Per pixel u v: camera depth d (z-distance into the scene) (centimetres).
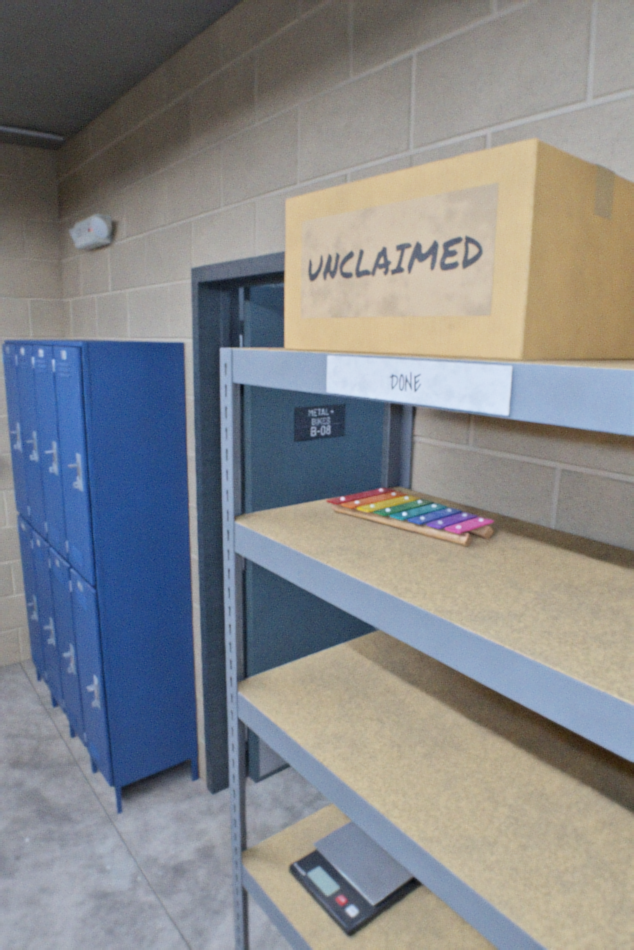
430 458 134.9
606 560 95.5
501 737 107.3
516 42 105.5
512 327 70.0
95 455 208.1
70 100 243.9
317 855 130.0
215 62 183.1
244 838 133.7
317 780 101.7
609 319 81.9
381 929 115.1
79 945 182.8
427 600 80.0
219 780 252.2
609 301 81.0
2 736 283.3
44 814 236.6
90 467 207.7
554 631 71.6
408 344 82.3
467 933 114.2
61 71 215.6
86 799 245.9
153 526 226.3
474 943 112.1
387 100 131.2
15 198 305.6
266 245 173.6
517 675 66.9
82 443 205.8
